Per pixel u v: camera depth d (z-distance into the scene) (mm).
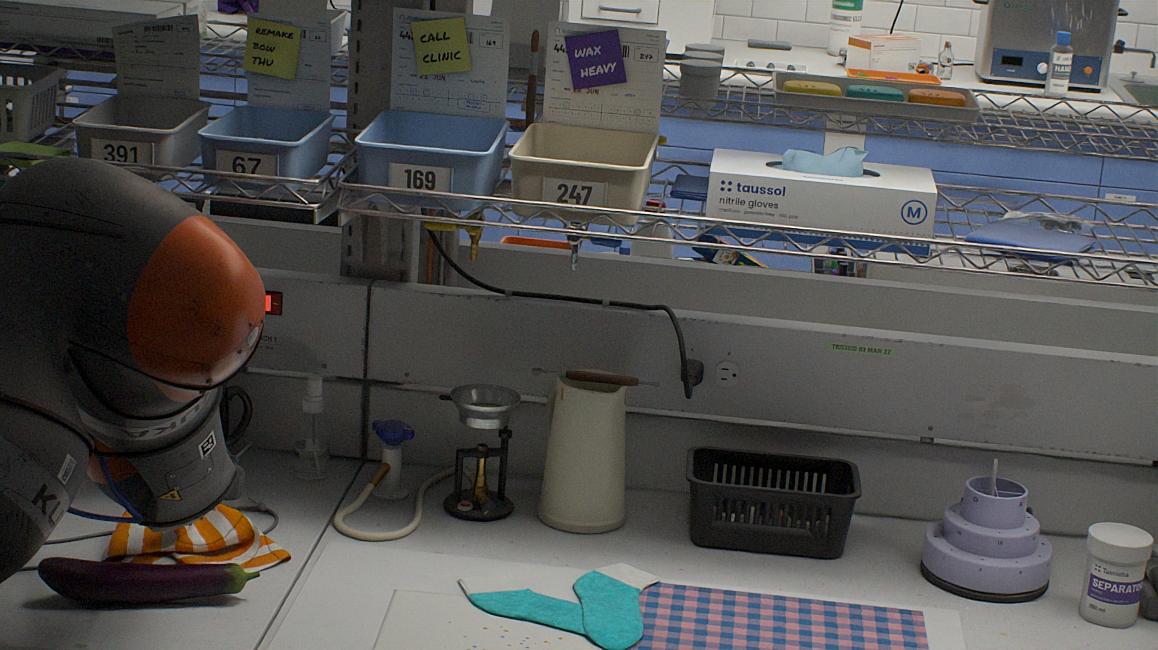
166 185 5329
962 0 5561
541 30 2893
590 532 2358
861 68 5253
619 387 2376
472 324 2452
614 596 2173
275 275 2468
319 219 2178
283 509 2367
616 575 2226
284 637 2033
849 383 2423
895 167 2210
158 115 2340
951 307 2840
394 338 2467
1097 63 5192
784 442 2465
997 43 5205
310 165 2235
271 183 2172
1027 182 5088
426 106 2324
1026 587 2260
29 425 1434
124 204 1510
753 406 2444
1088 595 2223
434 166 2146
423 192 2138
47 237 1493
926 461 2453
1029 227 2222
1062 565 2376
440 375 2475
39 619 2044
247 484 2433
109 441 1745
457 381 2475
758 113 2848
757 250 2118
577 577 2227
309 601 2118
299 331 2478
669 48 5217
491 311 2444
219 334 1516
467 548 2296
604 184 2131
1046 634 2187
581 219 2148
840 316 2860
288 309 2471
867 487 2471
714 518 2378
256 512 2352
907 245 2120
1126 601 2206
